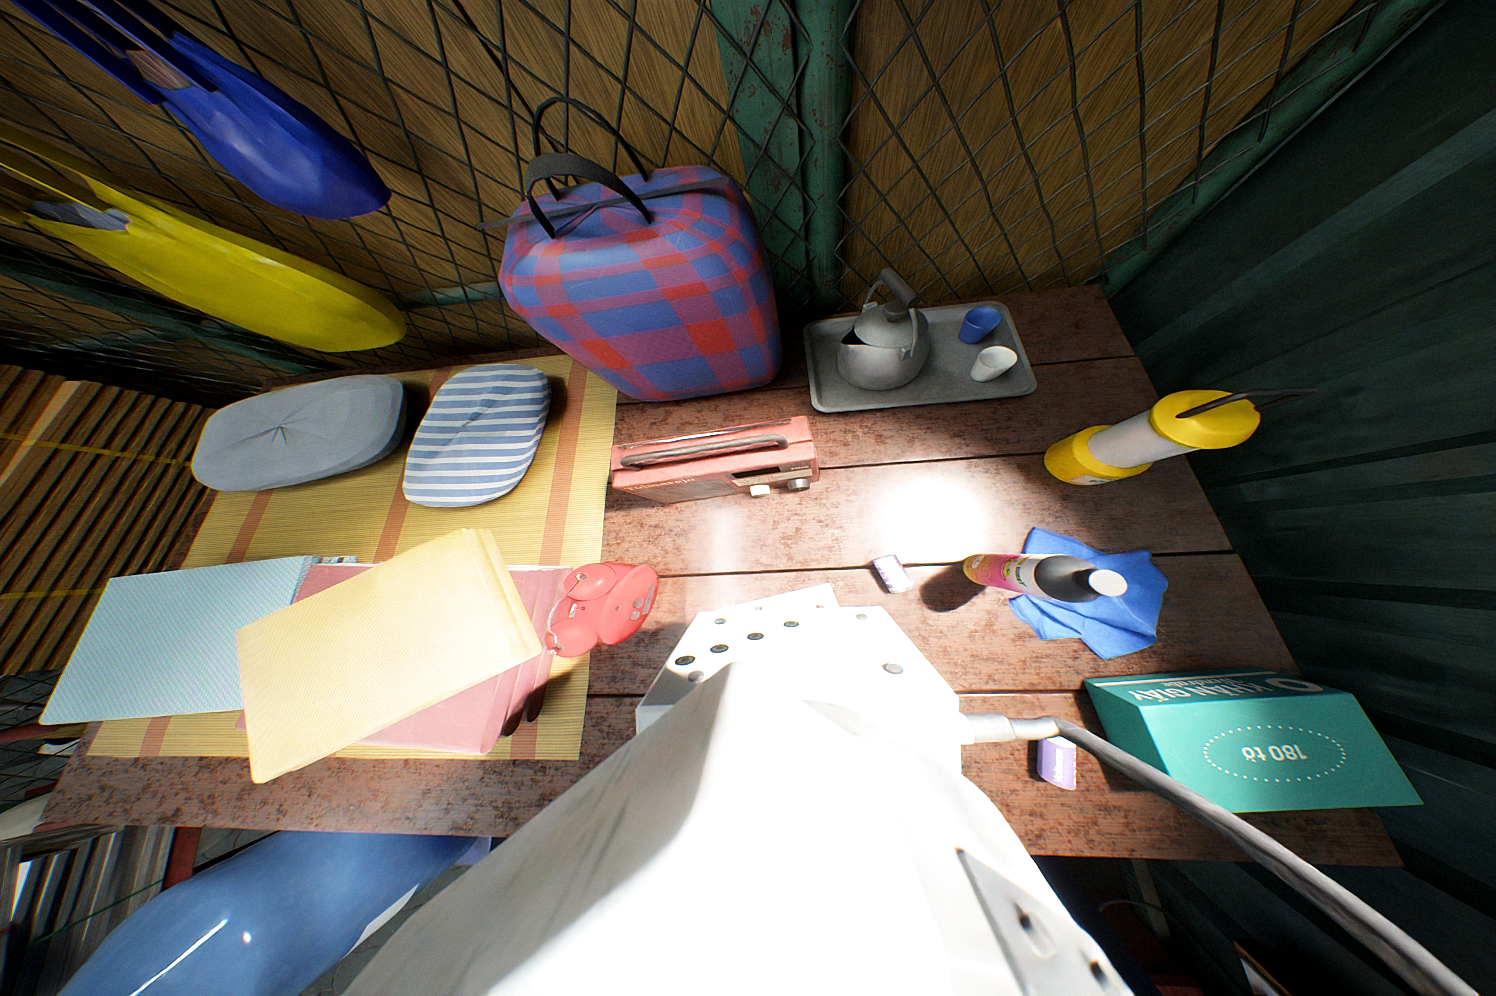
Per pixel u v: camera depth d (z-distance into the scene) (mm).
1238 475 507
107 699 447
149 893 574
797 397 566
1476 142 300
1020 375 518
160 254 393
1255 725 312
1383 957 59
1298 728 308
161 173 382
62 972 500
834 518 493
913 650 138
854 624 164
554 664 465
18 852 512
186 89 275
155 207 359
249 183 334
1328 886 68
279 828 441
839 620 169
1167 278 571
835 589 461
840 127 371
